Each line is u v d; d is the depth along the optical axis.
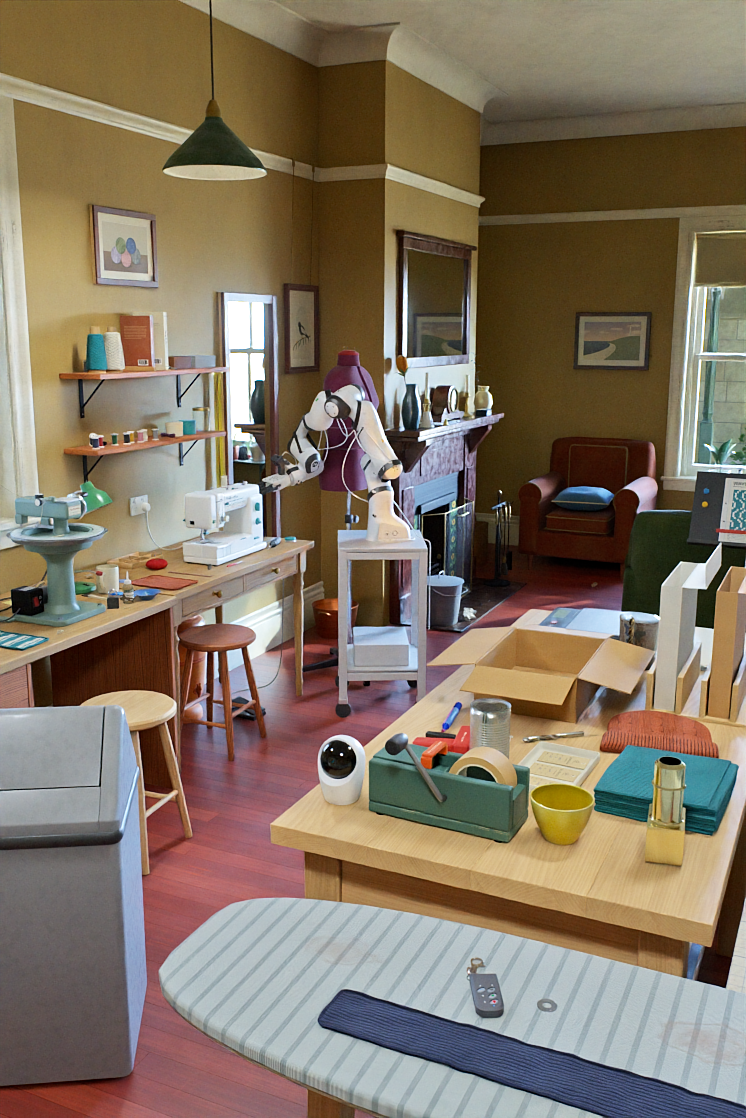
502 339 8.138
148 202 4.390
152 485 4.594
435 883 1.662
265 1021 1.254
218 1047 2.514
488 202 7.981
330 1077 1.161
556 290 7.890
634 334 7.698
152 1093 2.362
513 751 2.011
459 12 5.041
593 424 7.964
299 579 4.802
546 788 1.697
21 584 3.916
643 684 2.394
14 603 3.437
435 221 6.218
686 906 1.471
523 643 2.495
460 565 7.055
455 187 6.381
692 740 2.009
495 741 1.915
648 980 1.336
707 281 7.471
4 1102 2.333
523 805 1.694
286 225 5.432
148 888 3.228
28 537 3.341
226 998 1.297
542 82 6.458
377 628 4.906
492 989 1.296
